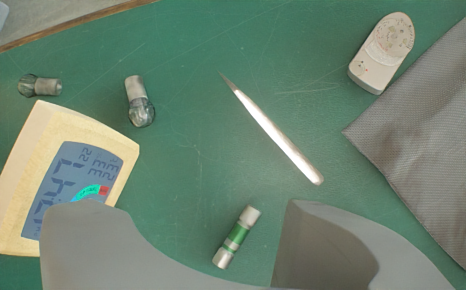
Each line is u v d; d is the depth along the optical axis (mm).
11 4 1314
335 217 130
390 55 306
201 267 331
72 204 126
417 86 319
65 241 92
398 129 312
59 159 263
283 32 345
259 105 340
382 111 321
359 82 316
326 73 335
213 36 355
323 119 330
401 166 306
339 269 117
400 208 310
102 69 370
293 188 327
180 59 358
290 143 327
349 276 111
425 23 325
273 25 348
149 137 353
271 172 332
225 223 332
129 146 326
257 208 330
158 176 347
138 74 363
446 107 301
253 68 345
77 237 95
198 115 348
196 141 345
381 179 316
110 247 90
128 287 75
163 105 354
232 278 325
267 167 333
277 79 341
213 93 348
